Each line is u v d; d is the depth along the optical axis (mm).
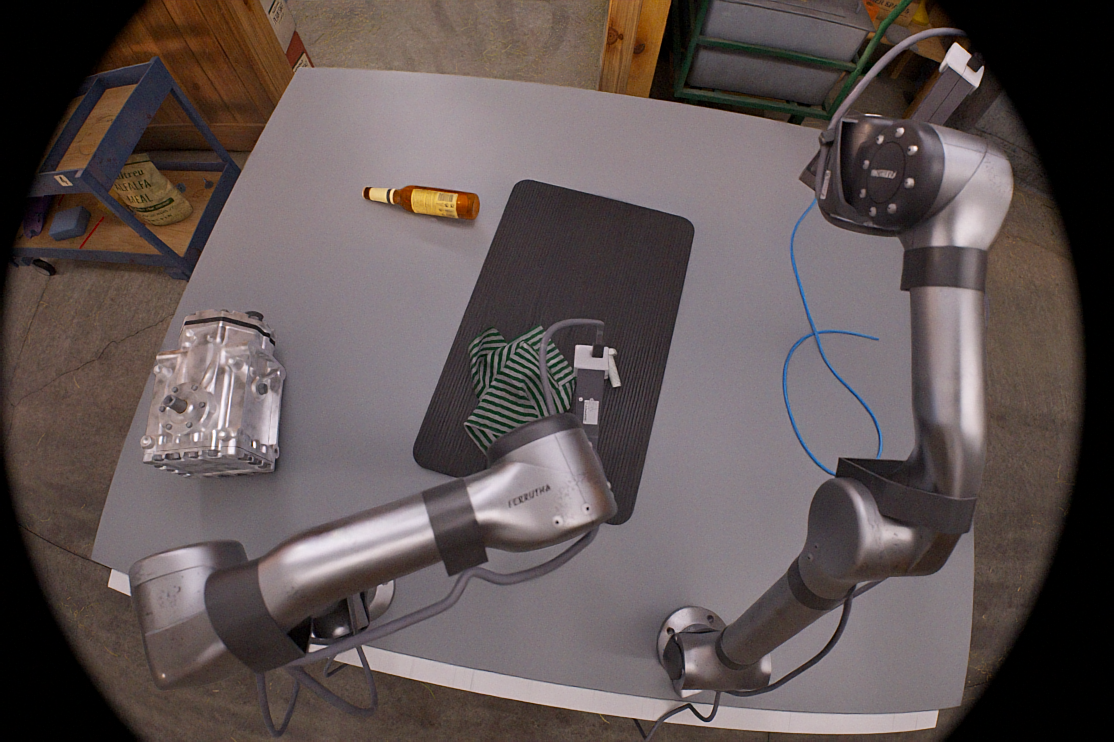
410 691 1296
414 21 2220
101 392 1581
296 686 470
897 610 651
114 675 1263
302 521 694
